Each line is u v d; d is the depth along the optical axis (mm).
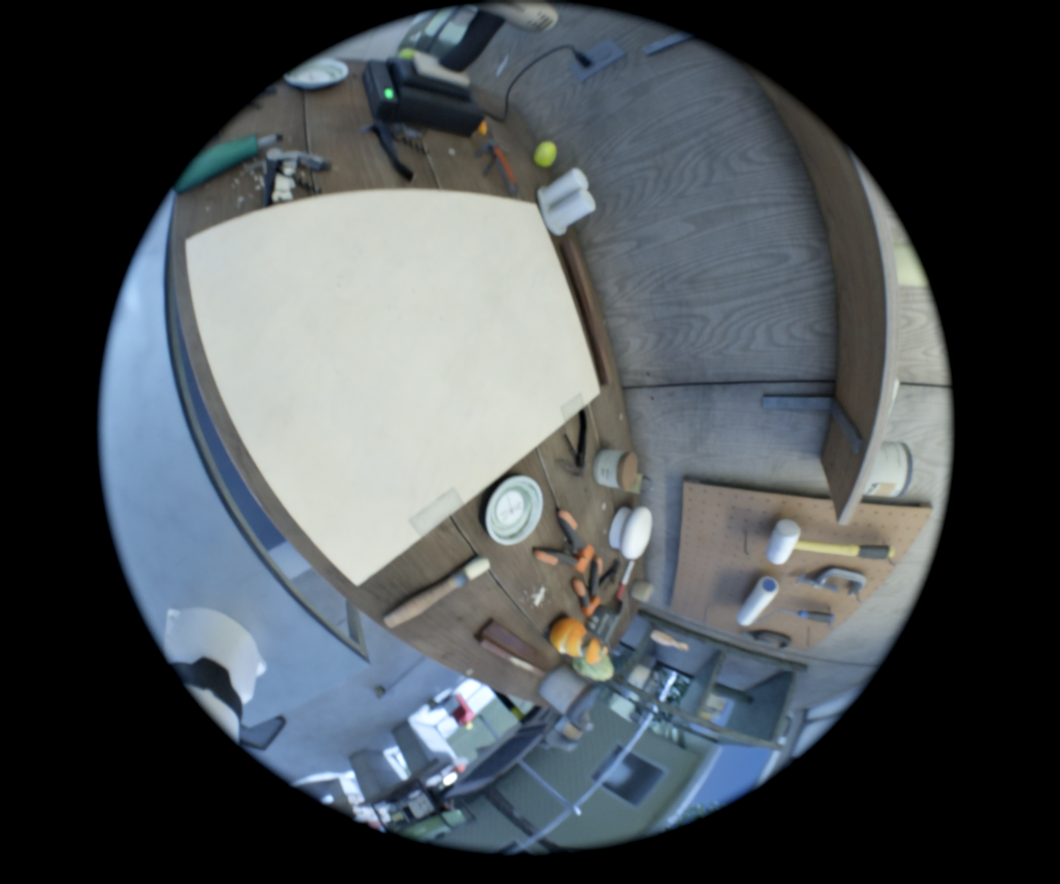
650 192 276
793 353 249
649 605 920
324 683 203
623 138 233
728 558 482
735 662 626
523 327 243
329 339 126
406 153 172
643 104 166
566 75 175
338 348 131
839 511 165
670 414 485
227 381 80
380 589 200
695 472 497
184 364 241
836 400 203
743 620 425
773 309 246
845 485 161
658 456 558
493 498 275
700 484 474
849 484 151
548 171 348
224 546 151
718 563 514
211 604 113
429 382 179
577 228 406
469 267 194
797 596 331
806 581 293
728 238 241
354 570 138
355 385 141
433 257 169
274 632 174
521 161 298
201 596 105
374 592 196
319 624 229
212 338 69
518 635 345
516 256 230
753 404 340
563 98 221
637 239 346
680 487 547
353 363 139
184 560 99
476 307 203
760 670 512
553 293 273
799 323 222
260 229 74
